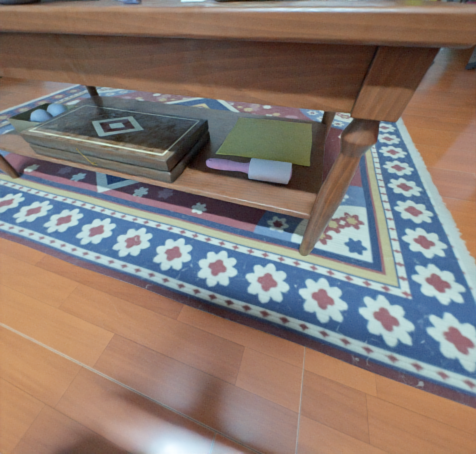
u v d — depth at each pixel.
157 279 0.479
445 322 0.413
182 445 0.310
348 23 0.185
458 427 0.320
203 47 0.255
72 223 0.604
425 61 0.198
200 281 0.475
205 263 0.510
